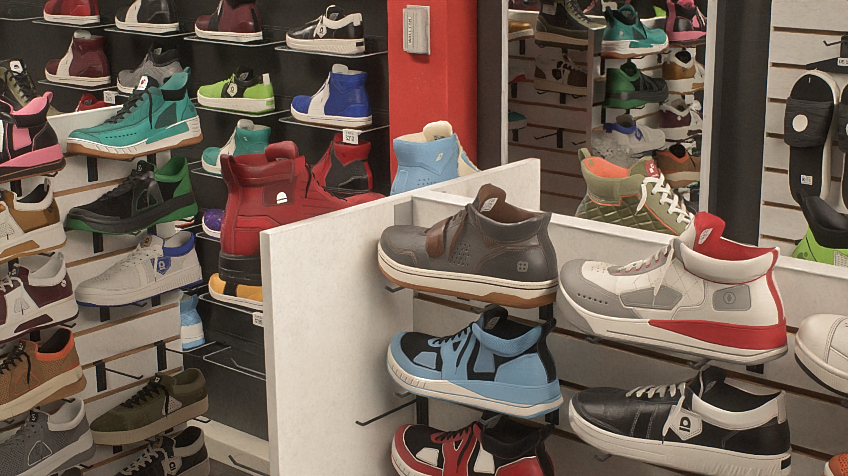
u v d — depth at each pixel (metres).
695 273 1.584
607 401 1.720
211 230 4.092
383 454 2.075
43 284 2.633
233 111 4.122
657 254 1.634
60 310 2.664
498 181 2.185
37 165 2.558
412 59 3.437
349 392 1.991
